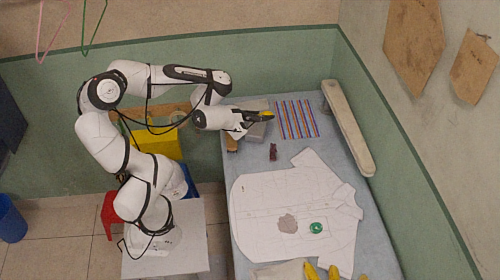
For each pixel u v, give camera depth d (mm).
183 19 1451
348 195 1327
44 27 1369
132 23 1429
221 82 1201
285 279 1105
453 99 815
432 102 910
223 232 2166
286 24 1532
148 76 1098
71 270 1975
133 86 1082
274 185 1366
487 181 716
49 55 1468
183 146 2010
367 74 1315
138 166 1088
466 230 801
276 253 1172
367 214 1272
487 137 705
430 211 966
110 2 1345
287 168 1428
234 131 1303
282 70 1714
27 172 1993
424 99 948
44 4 1297
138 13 1400
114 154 1027
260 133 1507
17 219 2031
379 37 1175
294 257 1162
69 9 1252
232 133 1323
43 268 1975
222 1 1416
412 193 1065
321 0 1463
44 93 1610
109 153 1020
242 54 1619
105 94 957
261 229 1235
